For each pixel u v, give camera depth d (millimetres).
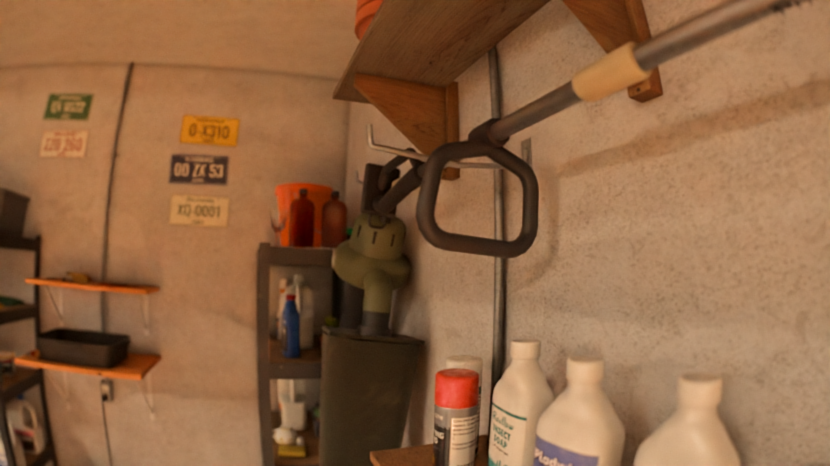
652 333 434
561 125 619
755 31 295
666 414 392
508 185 758
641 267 462
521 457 443
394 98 915
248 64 1914
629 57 306
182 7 1360
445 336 963
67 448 1421
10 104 1462
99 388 1549
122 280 1662
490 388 763
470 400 556
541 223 661
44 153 1541
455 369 607
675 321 404
